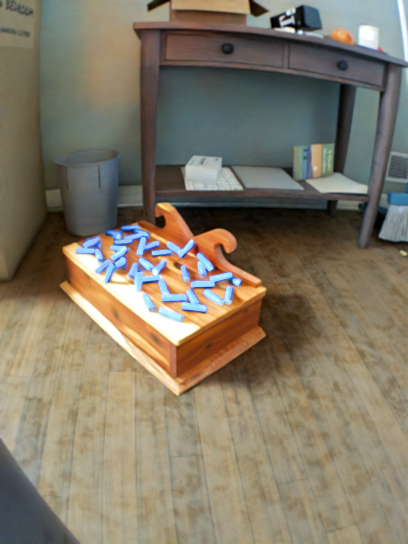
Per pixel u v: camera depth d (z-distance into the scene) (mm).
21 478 164
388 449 581
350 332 885
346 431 627
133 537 441
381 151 1097
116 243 951
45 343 801
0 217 925
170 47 876
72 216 1246
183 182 1192
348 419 652
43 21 1055
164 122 1366
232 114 1379
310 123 1428
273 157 1495
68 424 618
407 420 636
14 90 919
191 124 1384
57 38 1109
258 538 448
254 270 1125
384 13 1151
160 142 1408
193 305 727
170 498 509
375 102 1390
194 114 1363
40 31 1077
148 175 1066
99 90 1258
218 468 564
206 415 664
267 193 1153
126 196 1494
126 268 861
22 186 1098
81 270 886
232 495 518
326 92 1357
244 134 1430
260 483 538
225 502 507
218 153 1462
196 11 886
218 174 1221
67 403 660
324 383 738
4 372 707
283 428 639
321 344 846
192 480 542
